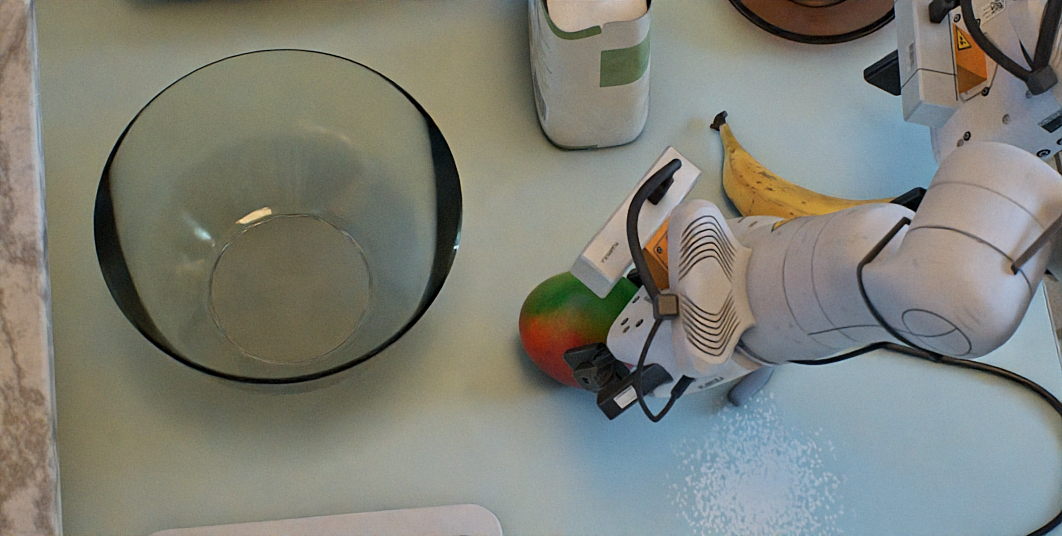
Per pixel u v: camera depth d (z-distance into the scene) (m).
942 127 1.719
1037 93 1.622
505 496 1.757
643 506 1.754
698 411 1.783
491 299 1.818
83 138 1.871
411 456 1.769
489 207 1.848
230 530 1.727
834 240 1.509
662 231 1.637
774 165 1.862
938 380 1.792
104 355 1.800
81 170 1.861
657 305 1.551
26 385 1.541
